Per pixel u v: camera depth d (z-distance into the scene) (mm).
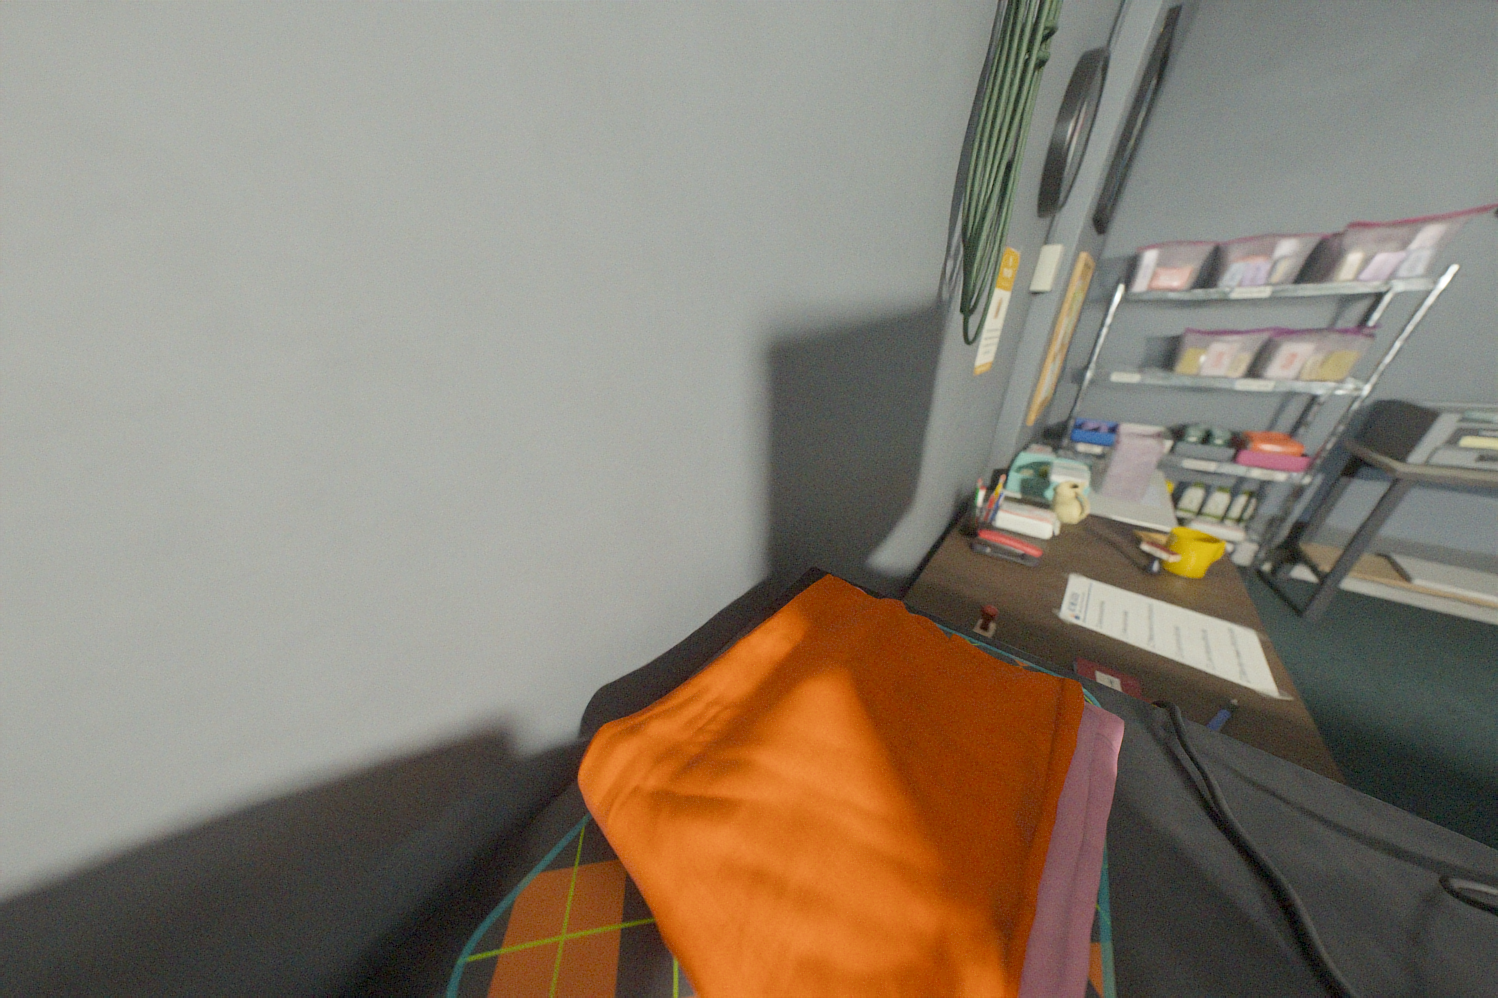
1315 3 2118
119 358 140
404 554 206
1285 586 2485
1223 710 769
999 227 690
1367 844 299
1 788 149
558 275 229
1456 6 1984
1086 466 1732
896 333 628
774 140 331
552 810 285
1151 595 1063
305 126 155
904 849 252
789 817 249
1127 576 1131
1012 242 1054
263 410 162
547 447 247
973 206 631
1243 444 2347
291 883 210
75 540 143
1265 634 961
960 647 398
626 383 279
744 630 436
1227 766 334
